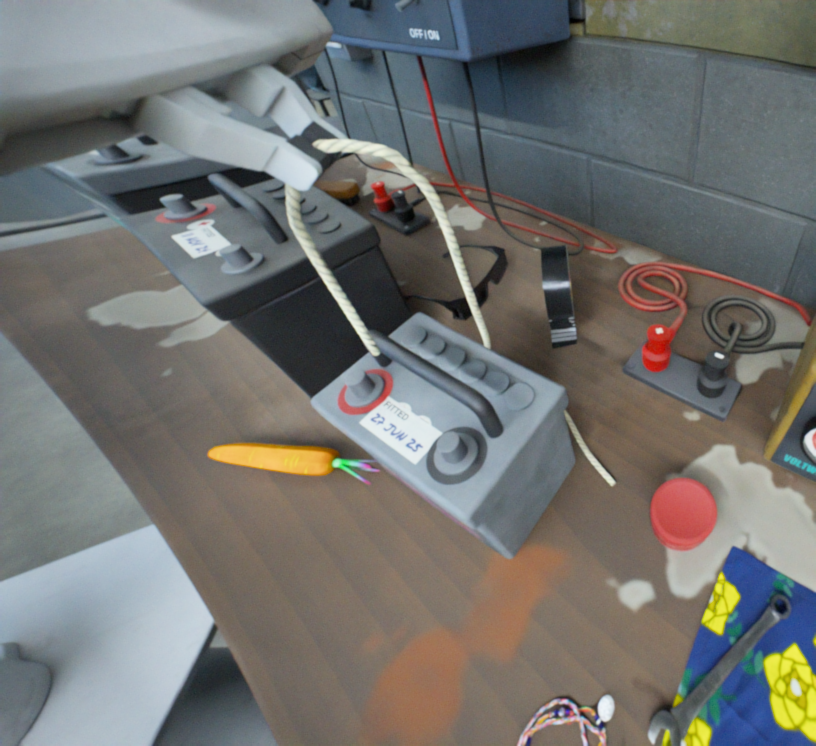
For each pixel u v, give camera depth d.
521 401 0.322
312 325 0.425
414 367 0.292
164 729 0.391
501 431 0.300
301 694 0.290
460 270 0.265
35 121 0.123
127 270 0.659
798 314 0.629
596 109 0.644
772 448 0.409
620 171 0.692
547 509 0.395
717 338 0.574
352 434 0.293
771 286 0.664
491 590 0.336
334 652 0.304
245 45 0.164
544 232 0.783
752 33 0.460
